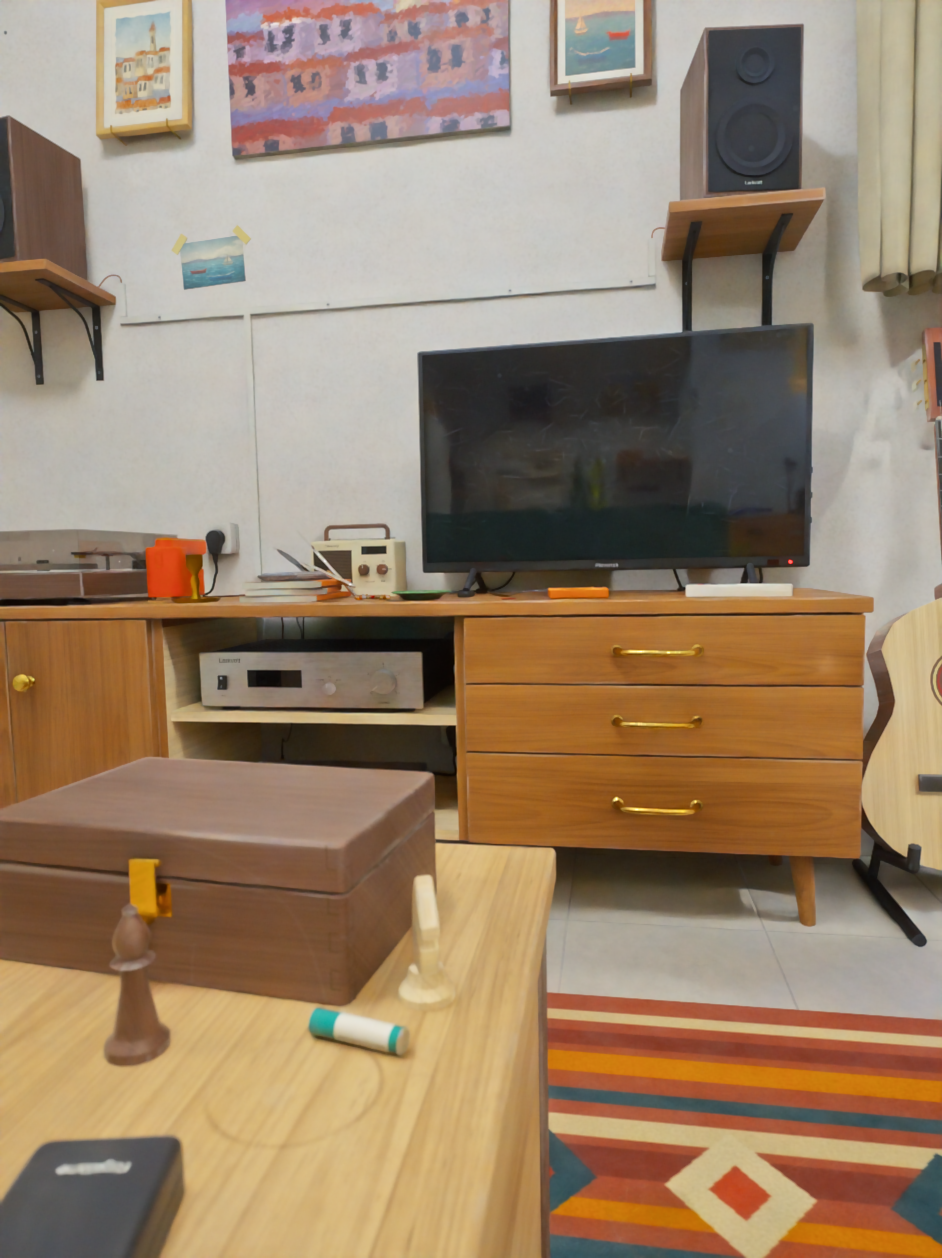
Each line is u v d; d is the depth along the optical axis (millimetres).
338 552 1700
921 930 1361
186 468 1885
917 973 1222
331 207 1775
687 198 1536
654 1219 771
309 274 1796
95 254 1876
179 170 1825
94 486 1928
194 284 1842
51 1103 304
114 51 1803
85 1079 318
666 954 1296
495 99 1680
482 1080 313
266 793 443
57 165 1741
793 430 1466
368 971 386
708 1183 814
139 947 330
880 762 1430
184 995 379
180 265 1844
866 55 1458
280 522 1859
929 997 1155
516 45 1681
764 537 1492
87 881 397
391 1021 354
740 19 1607
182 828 386
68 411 1922
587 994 1181
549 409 1550
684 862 1686
